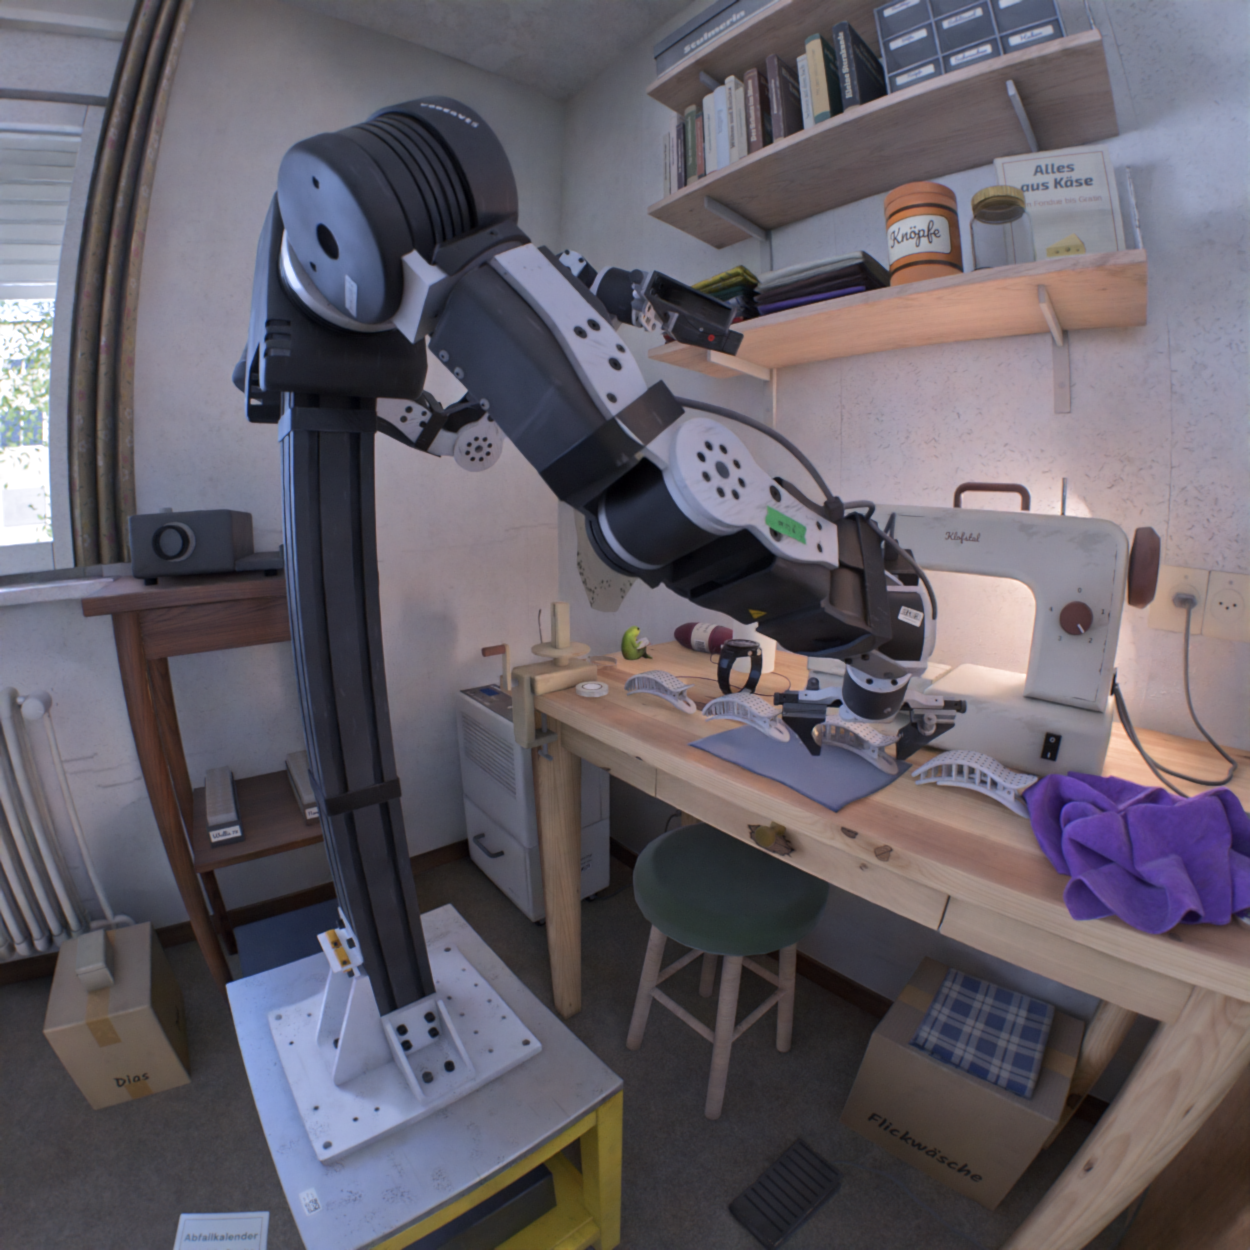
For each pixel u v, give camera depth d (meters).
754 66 0.748
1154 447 0.534
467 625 1.471
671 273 1.155
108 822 0.911
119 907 0.923
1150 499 0.548
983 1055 0.563
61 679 0.835
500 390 0.251
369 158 0.181
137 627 0.645
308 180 0.190
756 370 0.965
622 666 0.929
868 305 0.635
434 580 1.390
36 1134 0.458
